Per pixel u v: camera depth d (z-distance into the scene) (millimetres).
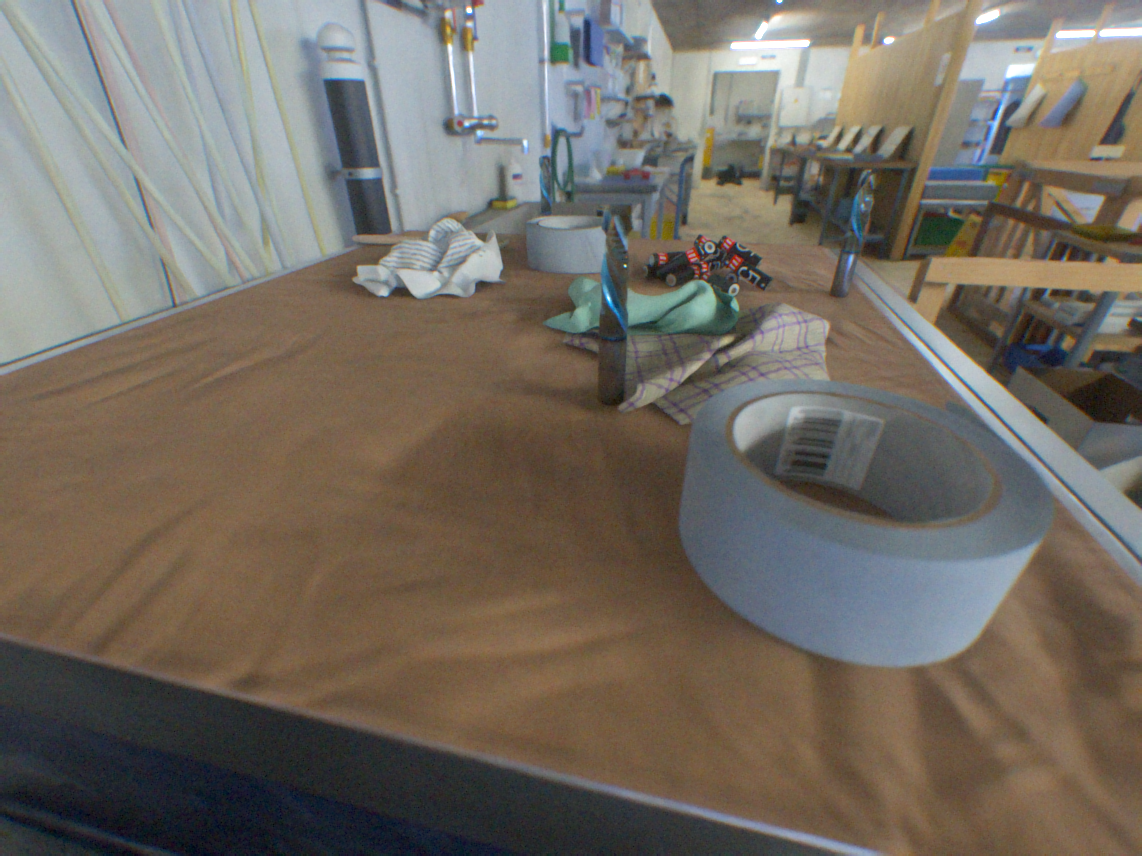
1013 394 1852
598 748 134
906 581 134
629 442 263
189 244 774
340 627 167
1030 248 3189
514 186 1923
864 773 128
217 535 204
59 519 213
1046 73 6628
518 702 145
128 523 211
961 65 4127
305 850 228
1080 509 218
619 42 3408
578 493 226
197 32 649
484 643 161
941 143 5248
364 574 186
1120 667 153
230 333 404
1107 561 190
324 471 242
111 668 160
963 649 156
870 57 6277
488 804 148
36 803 303
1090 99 5811
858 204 439
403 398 306
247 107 741
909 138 4798
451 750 137
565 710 143
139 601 176
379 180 1036
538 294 493
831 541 136
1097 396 1840
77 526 209
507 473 240
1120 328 2050
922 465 195
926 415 194
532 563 190
